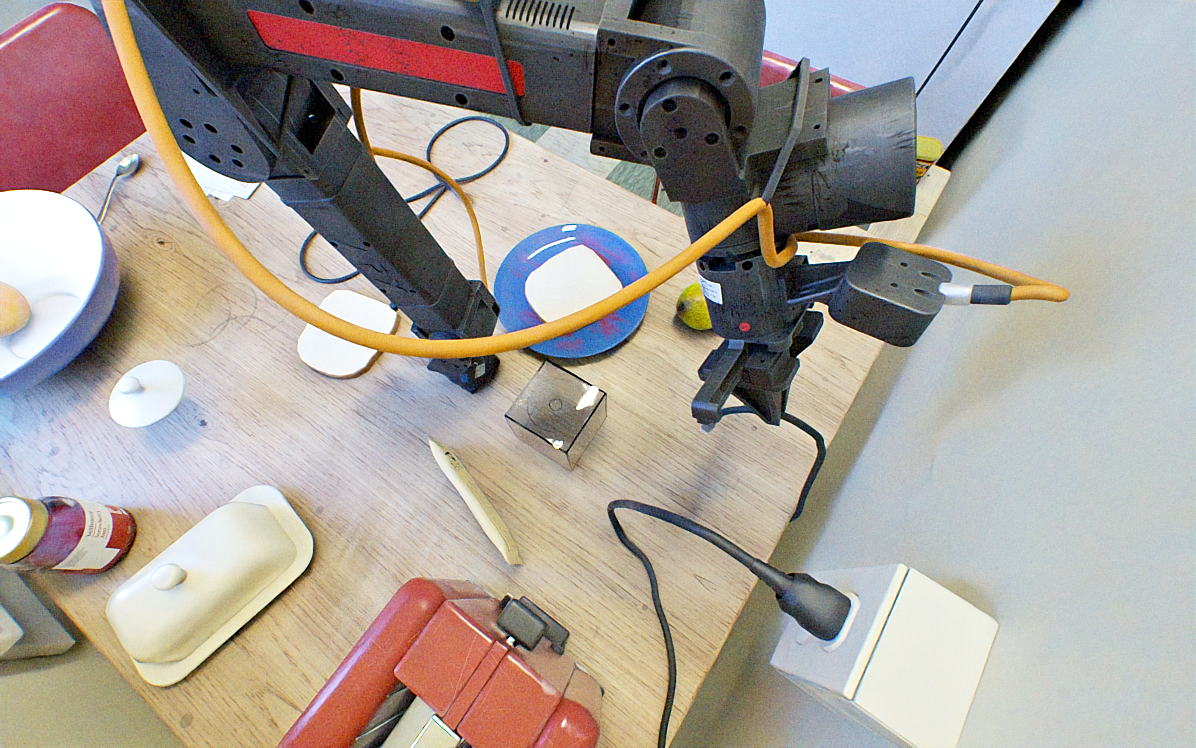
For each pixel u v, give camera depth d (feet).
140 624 1.498
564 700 1.062
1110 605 0.633
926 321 0.809
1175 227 0.960
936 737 0.727
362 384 2.006
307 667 1.621
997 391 1.230
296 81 0.930
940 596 0.799
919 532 1.179
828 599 0.878
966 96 3.594
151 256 2.280
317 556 1.754
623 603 1.671
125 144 2.866
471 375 1.878
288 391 2.002
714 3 0.650
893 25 3.520
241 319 2.138
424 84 0.753
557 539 1.756
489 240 2.267
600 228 2.193
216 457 1.903
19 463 1.914
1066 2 3.763
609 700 1.564
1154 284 0.919
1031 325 1.267
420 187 2.399
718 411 0.930
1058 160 1.819
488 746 1.005
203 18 0.726
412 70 0.739
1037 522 0.839
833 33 3.775
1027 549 0.823
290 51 0.751
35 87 2.485
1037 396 1.057
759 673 1.586
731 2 0.659
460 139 2.515
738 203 0.849
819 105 0.738
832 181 0.757
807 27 3.846
